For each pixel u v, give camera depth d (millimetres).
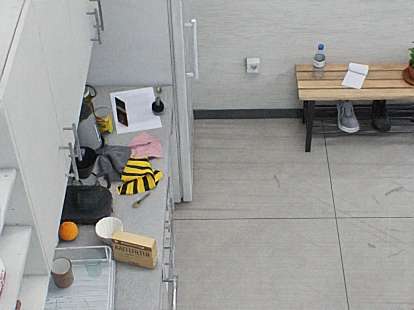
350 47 4679
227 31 4599
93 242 3196
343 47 4679
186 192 4457
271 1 4454
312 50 4695
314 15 4520
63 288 3032
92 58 3791
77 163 3180
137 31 3680
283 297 4088
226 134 4968
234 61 4753
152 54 3774
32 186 2223
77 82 2921
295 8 4487
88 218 3230
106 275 3073
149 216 3290
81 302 2985
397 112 4880
